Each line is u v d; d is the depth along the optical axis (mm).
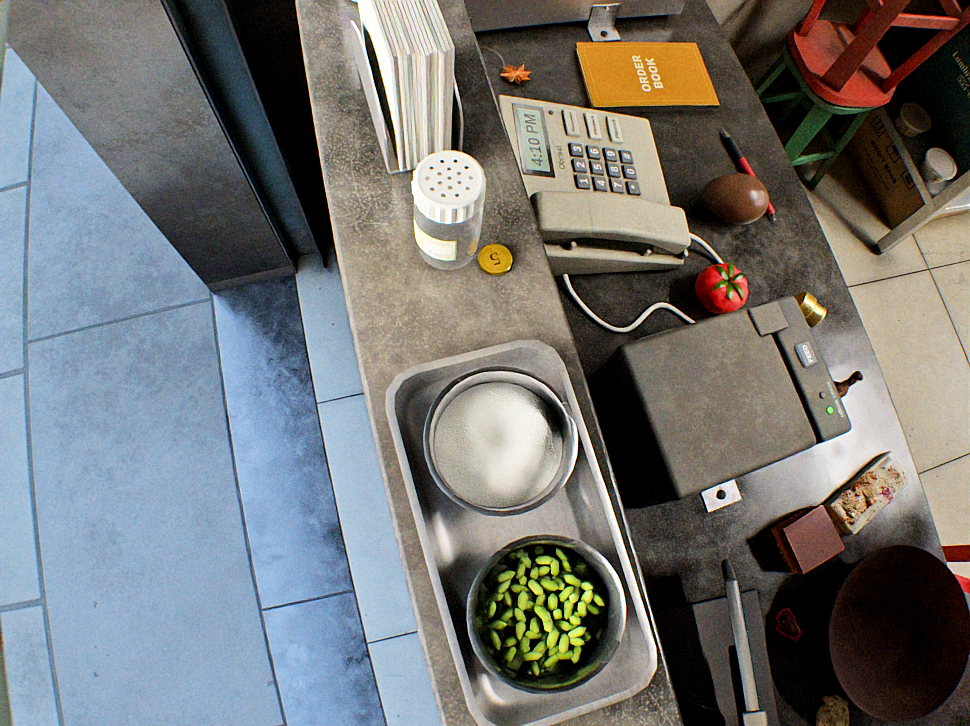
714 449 497
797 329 540
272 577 1401
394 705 1339
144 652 1320
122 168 1047
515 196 465
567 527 396
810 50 1392
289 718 1309
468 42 508
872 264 1795
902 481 616
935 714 559
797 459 631
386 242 445
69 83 829
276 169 1264
